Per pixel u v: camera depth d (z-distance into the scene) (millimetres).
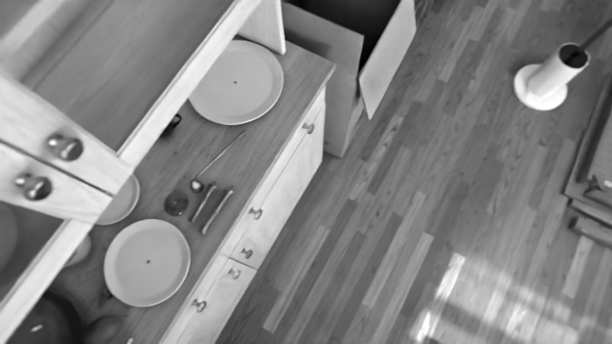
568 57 1712
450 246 1723
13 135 398
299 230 1748
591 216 1741
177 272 847
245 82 997
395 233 1743
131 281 841
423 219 1762
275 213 1361
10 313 526
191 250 868
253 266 1471
